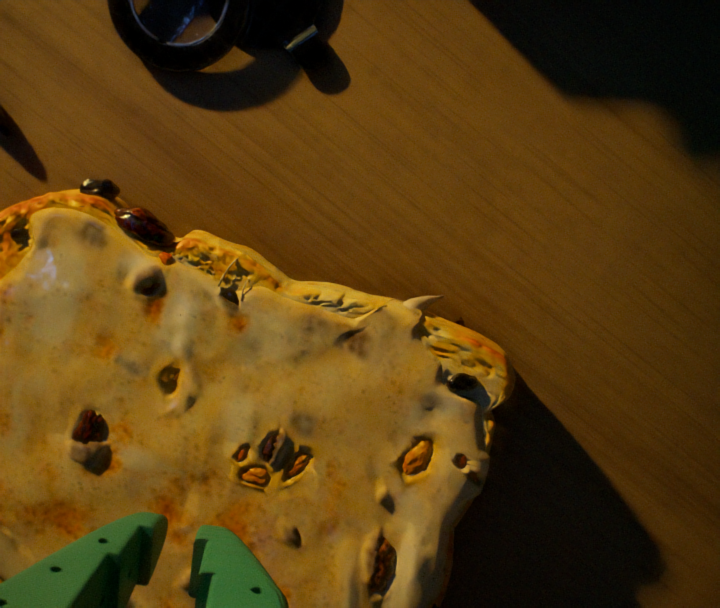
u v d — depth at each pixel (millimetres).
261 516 154
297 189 165
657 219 168
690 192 167
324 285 158
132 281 148
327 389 151
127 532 117
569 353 170
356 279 167
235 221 165
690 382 172
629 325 170
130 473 152
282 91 162
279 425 152
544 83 164
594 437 172
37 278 148
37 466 151
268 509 154
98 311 149
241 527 154
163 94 162
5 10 159
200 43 157
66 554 108
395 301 154
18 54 160
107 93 161
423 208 166
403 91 163
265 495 153
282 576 155
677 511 175
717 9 164
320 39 159
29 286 148
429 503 153
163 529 127
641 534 175
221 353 150
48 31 160
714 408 172
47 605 96
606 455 173
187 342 150
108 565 111
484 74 163
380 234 166
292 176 164
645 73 164
